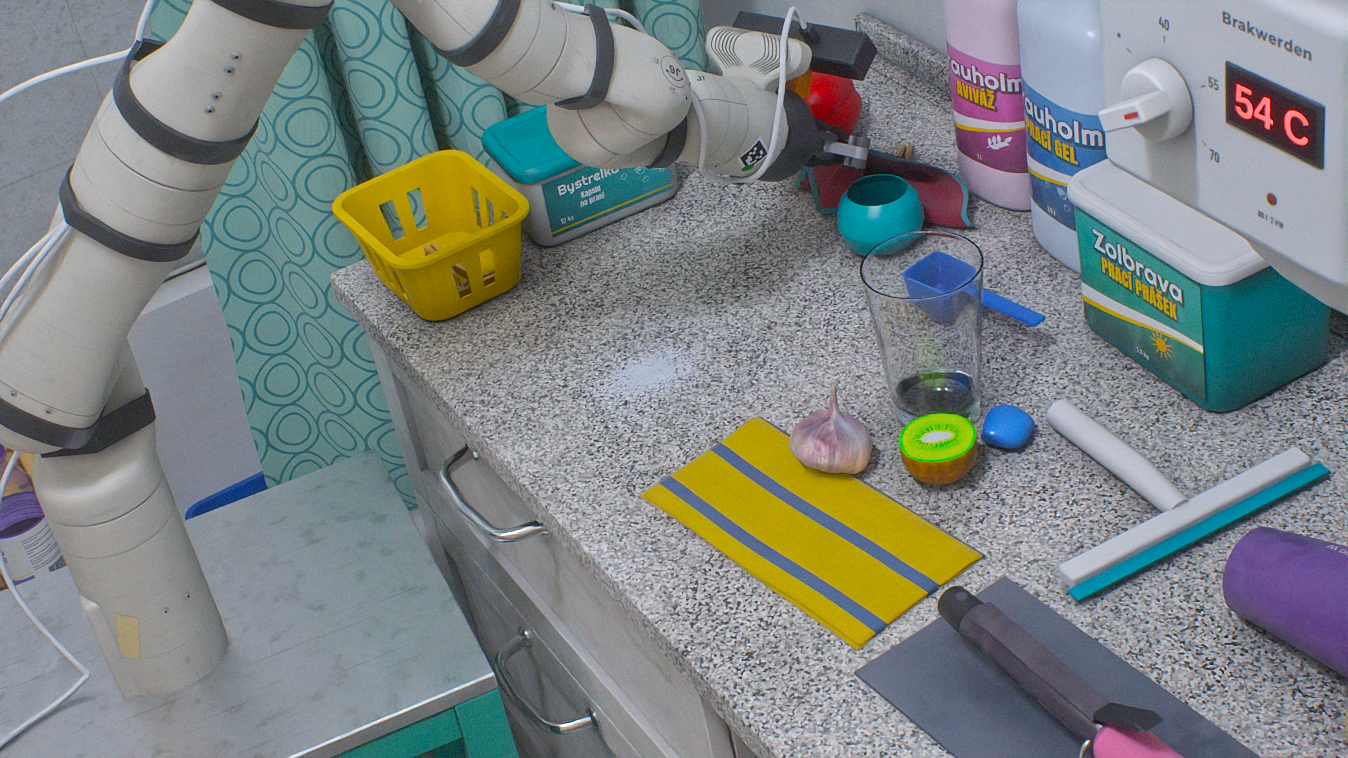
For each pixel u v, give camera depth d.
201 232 1.942
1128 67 0.882
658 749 1.582
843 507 1.467
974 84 1.697
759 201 1.828
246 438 2.663
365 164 1.992
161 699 1.615
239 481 2.679
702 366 1.639
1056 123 1.585
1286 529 1.377
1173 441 1.470
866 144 1.655
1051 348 1.582
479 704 1.586
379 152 1.926
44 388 1.429
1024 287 1.654
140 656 1.596
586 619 1.640
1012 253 1.696
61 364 1.418
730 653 1.369
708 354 1.651
